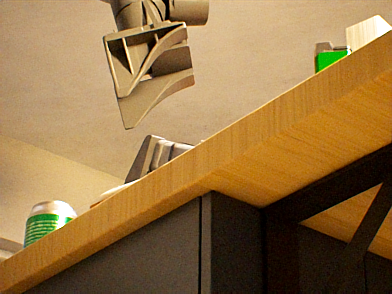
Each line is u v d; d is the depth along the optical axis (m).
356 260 0.925
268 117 0.922
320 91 0.880
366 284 1.076
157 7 1.415
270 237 1.003
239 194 0.997
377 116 0.880
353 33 1.044
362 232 0.929
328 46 0.956
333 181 0.962
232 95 3.543
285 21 3.198
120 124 3.703
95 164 3.943
